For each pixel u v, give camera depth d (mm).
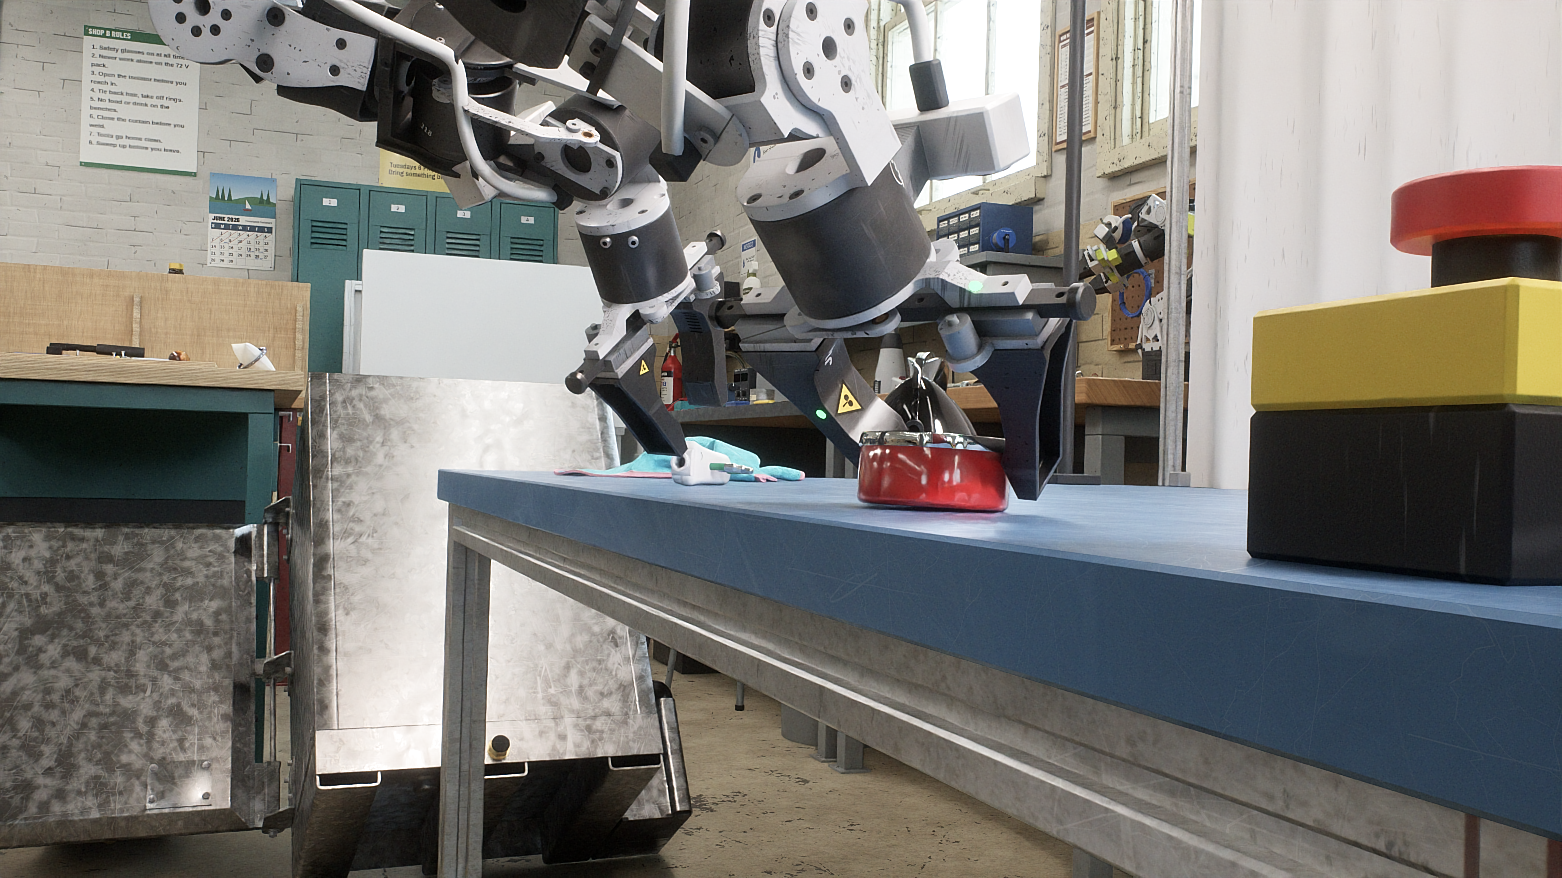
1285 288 1548
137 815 2255
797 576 448
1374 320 266
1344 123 1443
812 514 470
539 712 2110
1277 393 291
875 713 413
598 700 2156
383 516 2196
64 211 6352
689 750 3485
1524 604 204
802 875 2462
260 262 6654
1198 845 271
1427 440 253
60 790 2233
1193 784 274
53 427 3606
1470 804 199
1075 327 1572
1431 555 252
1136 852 290
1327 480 277
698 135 454
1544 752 188
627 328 808
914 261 497
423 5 754
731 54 441
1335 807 237
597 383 797
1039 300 477
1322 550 277
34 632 2351
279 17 728
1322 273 1456
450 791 1323
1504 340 238
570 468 2371
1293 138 1544
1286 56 1552
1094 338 3581
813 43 443
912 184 519
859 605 402
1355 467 270
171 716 2357
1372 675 217
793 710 3625
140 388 2742
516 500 942
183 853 2487
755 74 437
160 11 730
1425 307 254
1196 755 272
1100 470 2322
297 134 6715
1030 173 4009
